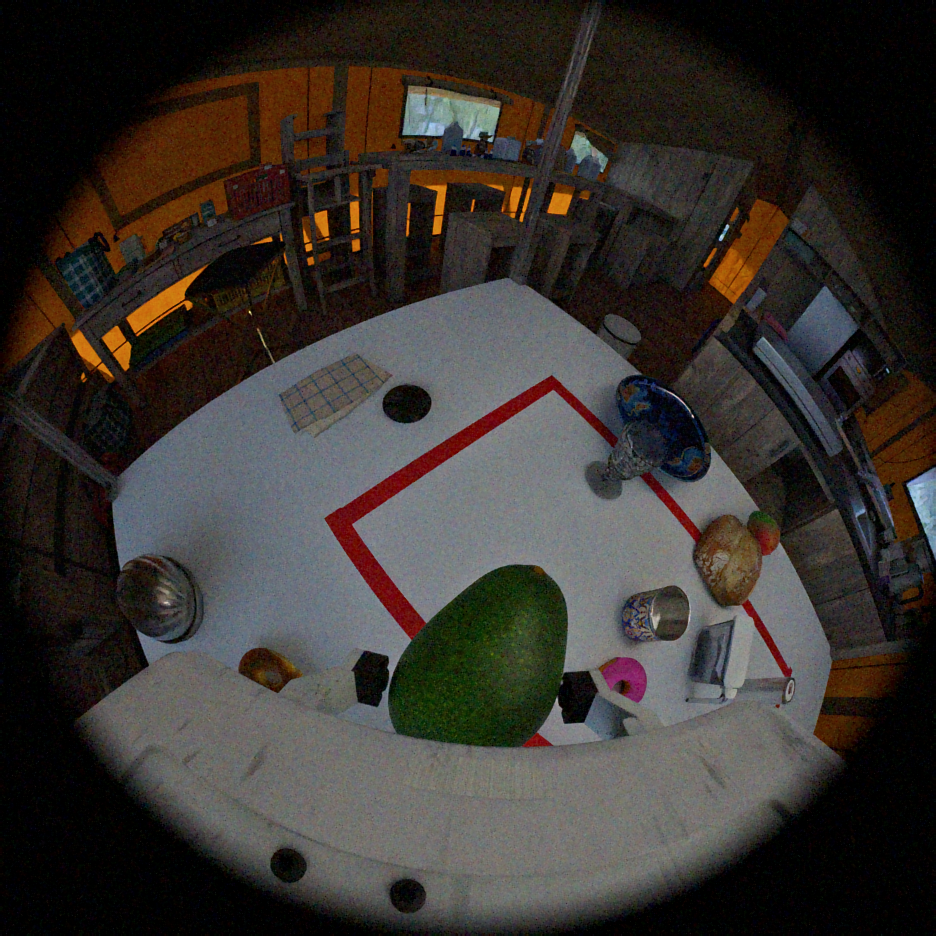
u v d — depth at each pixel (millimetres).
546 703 81
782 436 770
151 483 359
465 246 1435
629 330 1547
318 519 414
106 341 948
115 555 265
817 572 707
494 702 75
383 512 439
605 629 395
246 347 1585
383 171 1756
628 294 2862
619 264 2753
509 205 2916
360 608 363
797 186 1057
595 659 369
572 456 547
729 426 980
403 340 632
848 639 485
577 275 2059
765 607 433
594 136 2293
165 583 241
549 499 495
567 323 780
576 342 738
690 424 579
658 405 607
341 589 371
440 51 717
